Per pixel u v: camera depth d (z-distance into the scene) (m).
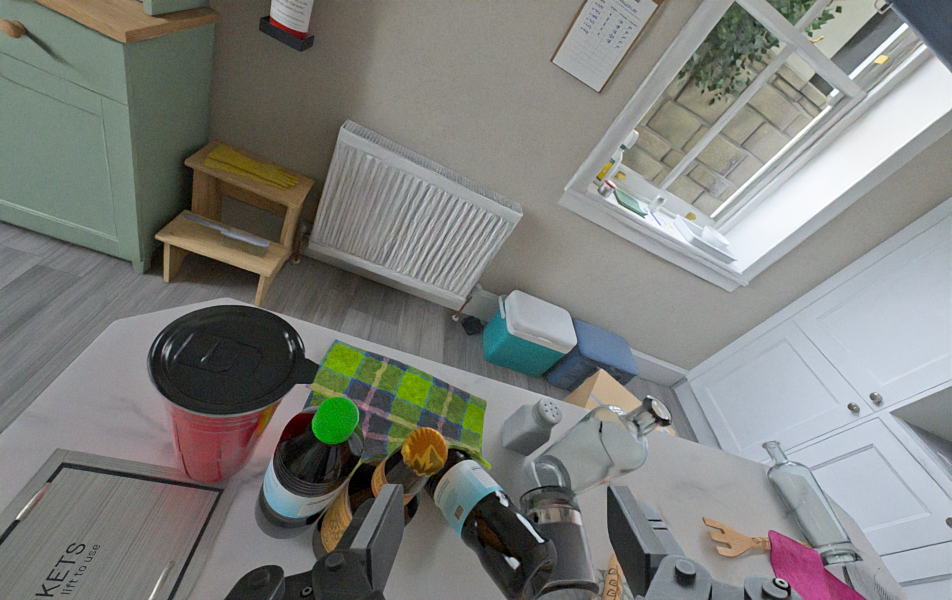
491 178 1.630
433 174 1.477
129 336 0.422
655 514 0.130
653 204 1.899
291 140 1.517
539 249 1.883
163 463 0.361
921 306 1.667
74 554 0.297
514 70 1.355
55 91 0.983
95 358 0.392
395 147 1.460
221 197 1.618
